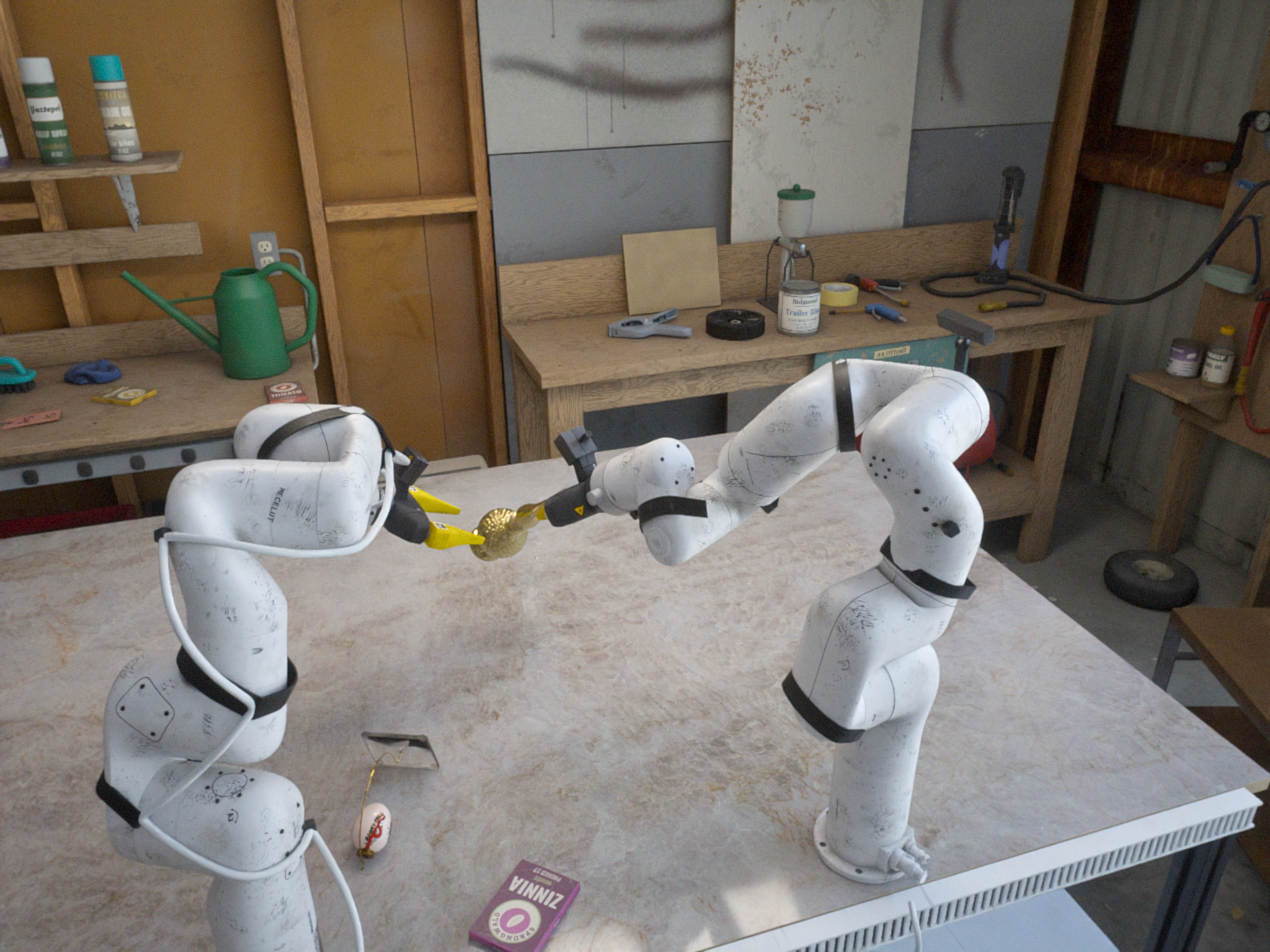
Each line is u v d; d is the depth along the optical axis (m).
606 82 2.641
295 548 0.919
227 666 0.853
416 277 2.792
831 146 2.884
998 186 3.192
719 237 2.941
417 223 2.730
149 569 1.828
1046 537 3.190
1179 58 3.071
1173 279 3.225
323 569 1.823
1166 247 3.226
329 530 0.900
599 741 1.399
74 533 1.952
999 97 3.056
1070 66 3.193
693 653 1.583
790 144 2.840
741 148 2.795
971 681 1.514
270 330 2.353
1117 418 3.575
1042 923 1.703
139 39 2.338
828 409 0.995
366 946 1.101
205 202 2.532
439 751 1.383
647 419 3.121
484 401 3.019
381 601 1.725
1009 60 3.014
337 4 2.444
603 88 2.645
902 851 1.169
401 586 1.768
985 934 1.684
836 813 1.180
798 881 1.177
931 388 0.967
